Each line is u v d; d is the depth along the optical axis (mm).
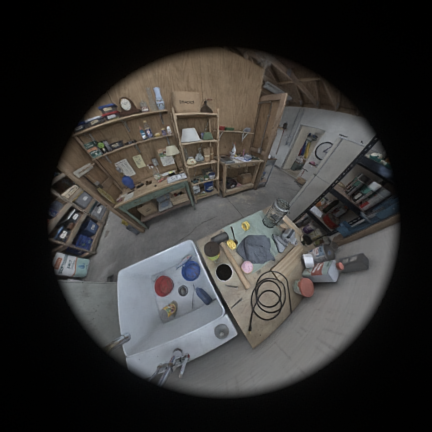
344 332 94
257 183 2172
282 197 2257
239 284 373
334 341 94
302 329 185
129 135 704
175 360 156
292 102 1748
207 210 1830
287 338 187
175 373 176
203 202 1973
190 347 216
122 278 360
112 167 822
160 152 1091
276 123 1043
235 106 992
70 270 595
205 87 666
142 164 1063
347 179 604
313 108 1436
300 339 158
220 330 262
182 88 593
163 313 401
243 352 214
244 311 302
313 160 2305
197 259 734
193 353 203
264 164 1718
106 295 338
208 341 237
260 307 306
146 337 267
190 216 1722
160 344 207
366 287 130
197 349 214
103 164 721
